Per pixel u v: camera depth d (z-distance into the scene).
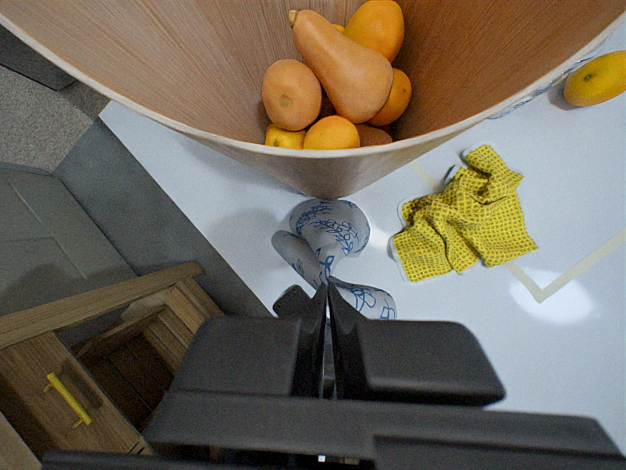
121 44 0.110
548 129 0.331
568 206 0.333
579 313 0.337
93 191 1.310
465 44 0.172
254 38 0.240
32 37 0.057
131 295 0.800
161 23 0.146
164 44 0.147
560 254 0.337
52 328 0.571
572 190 0.331
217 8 0.190
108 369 0.867
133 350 0.982
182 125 0.063
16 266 0.895
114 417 0.531
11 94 1.349
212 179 0.401
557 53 0.078
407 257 0.342
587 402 0.342
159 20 0.145
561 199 0.333
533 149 0.335
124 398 0.838
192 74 0.173
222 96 0.217
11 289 0.837
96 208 1.313
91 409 0.512
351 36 0.217
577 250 0.334
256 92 0.288
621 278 0.328
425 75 0.232
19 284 0.864
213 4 0.185
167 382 0.988
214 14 0.190
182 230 1.250
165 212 1.258
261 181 0.390
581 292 0.336
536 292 0.343
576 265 0.335
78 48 0.078
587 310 0.336
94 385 0.544
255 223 0.395
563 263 0.337
